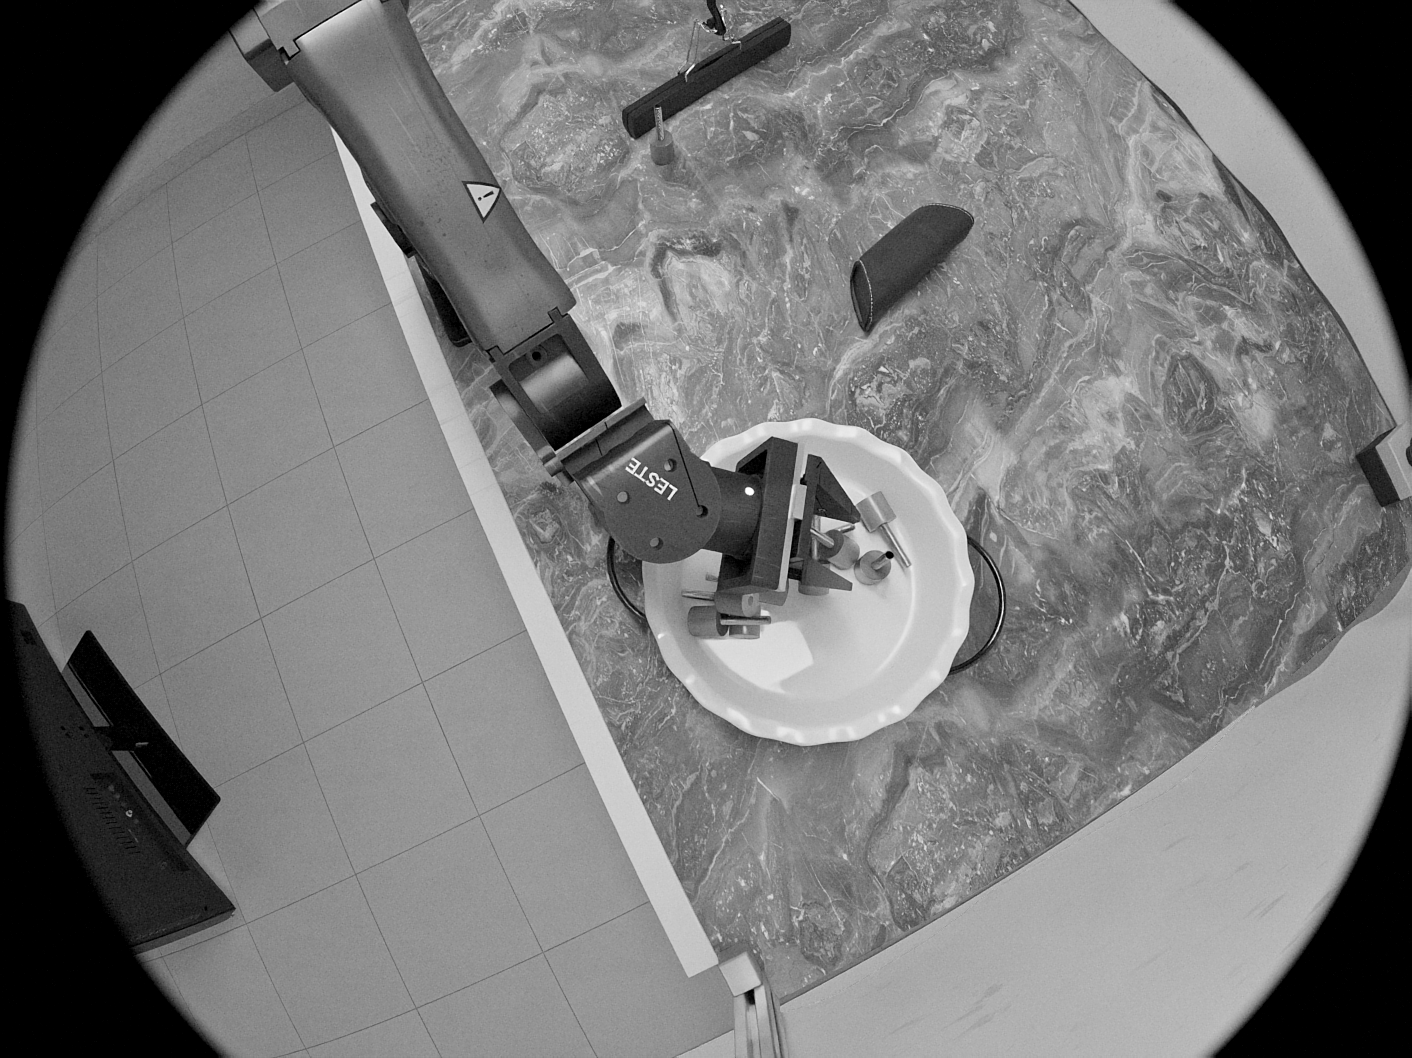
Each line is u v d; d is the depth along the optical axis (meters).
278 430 1.391
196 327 1.458
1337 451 0.591
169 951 1.133
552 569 0.571
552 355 0.340
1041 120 0.683
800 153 0.669
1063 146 0.674
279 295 1.472
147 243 1.529
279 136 1.595
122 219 1.558
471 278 0.301
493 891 1.178
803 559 0.393
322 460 1.373
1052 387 0.606
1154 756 0.529
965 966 0.434
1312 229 0.607
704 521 0.312
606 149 0.673
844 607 0.534
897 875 0.512
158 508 1.354
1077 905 0.421
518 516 0.582
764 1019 0.417
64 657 1.276
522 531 0.579
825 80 0.694
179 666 1.273
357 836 1.199
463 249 0.293
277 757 1.232
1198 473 0.586
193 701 1.257
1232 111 0.618
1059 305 0.626
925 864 0.514
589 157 0.671
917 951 0.491
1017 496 0.582
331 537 1.334
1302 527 0.573
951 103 0.687
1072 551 0.570
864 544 0.546
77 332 1.473
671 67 0.700
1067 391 0.605
